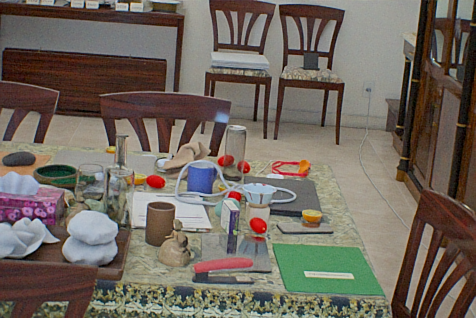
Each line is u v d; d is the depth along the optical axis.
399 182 6.139
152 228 2.518
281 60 7.386
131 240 2.557
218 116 3.715
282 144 6.815
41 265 1.965
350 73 7.430
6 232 2.323
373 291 2.331
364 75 7.438
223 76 6.833
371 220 5.353
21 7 6.801
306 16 7.237
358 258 2.540
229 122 7.319
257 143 6.780
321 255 2.539
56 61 7.036
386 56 7.405
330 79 6.869
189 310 2.267
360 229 5.189
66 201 2.676
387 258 4.795
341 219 2.866
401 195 5.866
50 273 1.978
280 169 3.347
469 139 4.780
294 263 2.466
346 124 7.524
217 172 3.034
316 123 7.514
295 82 6.862
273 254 2.551
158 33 7.300
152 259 2.440
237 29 7.312
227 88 7.428
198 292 2.266
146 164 3.186
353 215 5.411
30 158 3.107
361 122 7.524
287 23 7.313
